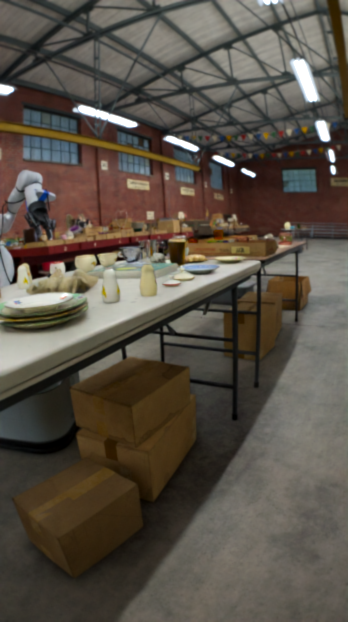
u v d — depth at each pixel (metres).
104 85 9.404
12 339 0.583
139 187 13.180
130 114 12.013
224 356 2.489
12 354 0.506
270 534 0.905
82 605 0.670
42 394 1.377
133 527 0.956
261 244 1.762
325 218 21.372
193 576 0.777
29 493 0.893
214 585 0.736
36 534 0.828
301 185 21.780
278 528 0.925
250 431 1.527
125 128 12.094
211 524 0.987
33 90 8.178
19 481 1.212
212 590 0.719
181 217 7.277
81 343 0.578
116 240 5.482
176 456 1.291
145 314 0.746
